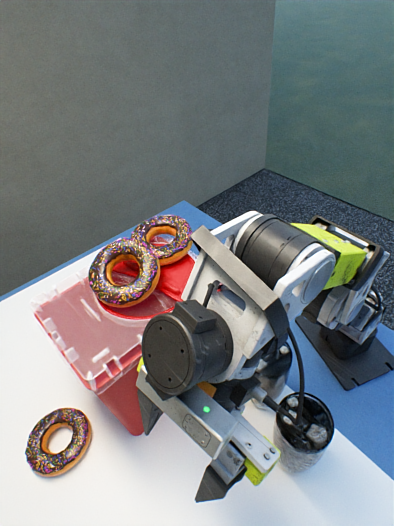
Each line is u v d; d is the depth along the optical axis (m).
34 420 0.611
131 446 0.568
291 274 0.226
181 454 0.555
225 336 0.246
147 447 0.566
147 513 0.500
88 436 0.566
